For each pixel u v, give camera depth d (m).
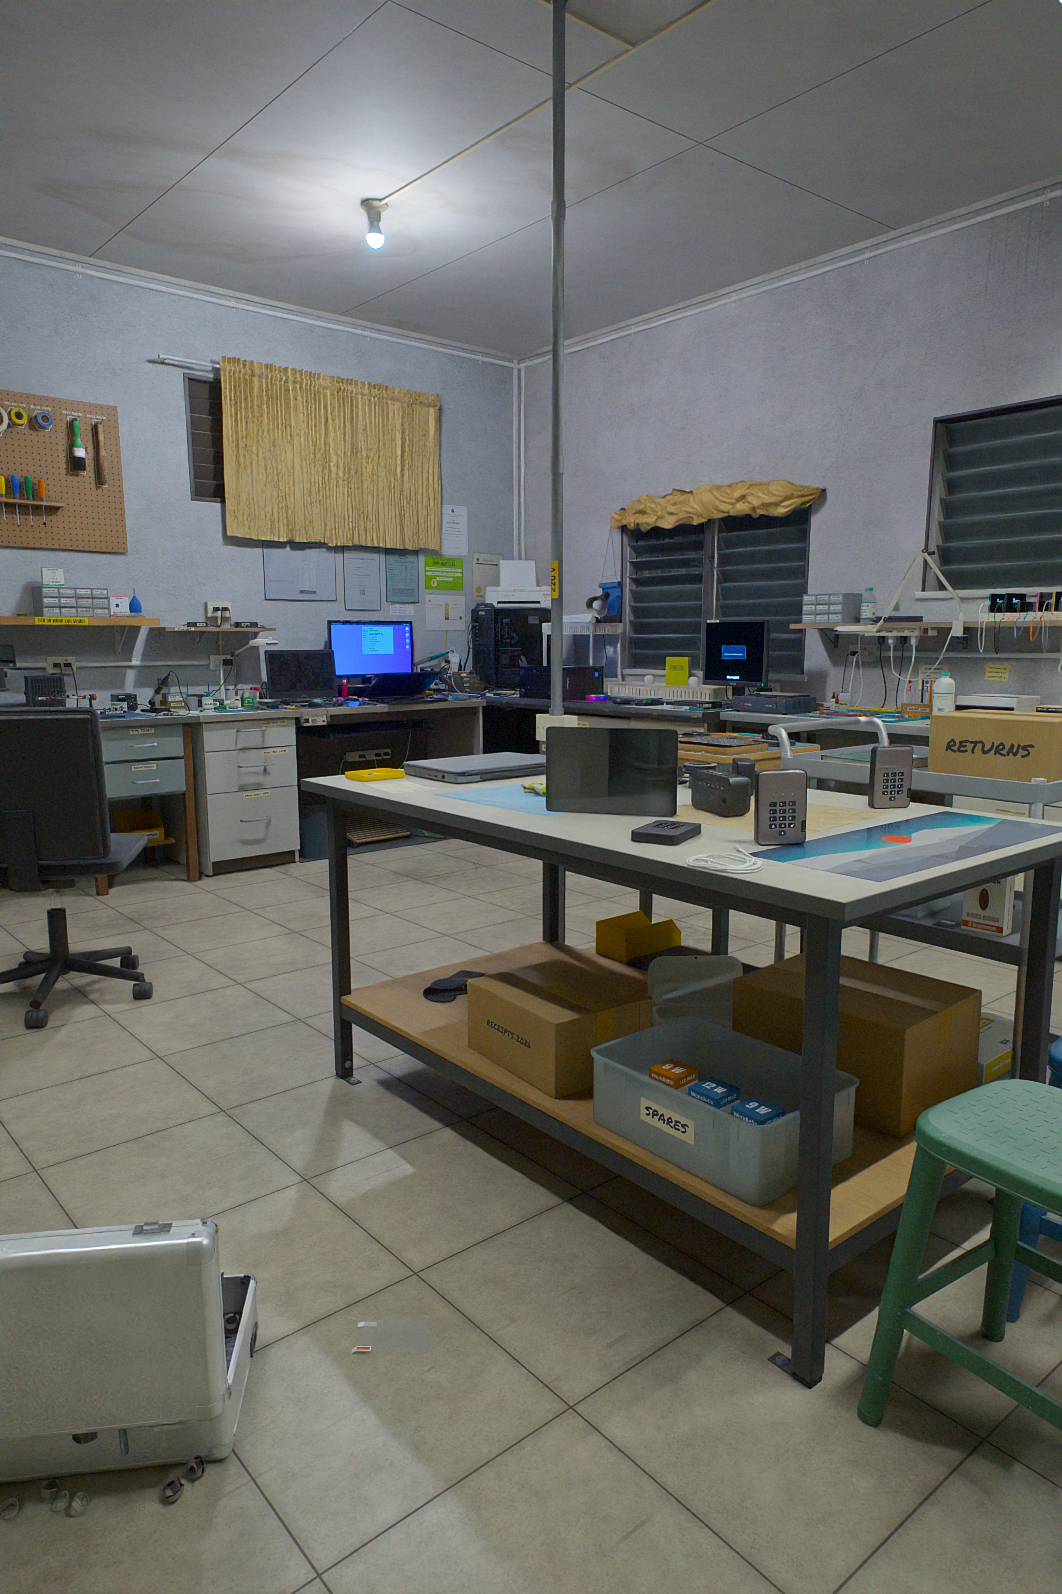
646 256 4.506
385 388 5.492
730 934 3.772
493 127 3.373
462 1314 1.685
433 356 5.733
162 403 4.833
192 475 4.957
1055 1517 1.320
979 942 2.067
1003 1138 1.343
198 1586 1.225
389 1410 1.484
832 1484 1.361
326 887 4.477
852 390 4.483
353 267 4.637
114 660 4.830
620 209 4.013
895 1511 1.323
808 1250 1.494
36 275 4.446
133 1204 2.013
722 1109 1.718
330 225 4.169
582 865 1.789
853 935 3.761
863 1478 1.371
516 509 6.215
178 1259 1.270
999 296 3.982
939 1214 1.975
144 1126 2.326
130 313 4.700
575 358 5.753
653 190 3.846
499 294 4.996
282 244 4.373
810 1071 1.457
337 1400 1.504
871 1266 1.814
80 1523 1.311
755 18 2.803
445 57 2.976
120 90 3.173
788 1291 1.744
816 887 1.416
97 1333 1.281
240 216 4.089
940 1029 1.877
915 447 4.291
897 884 1.433
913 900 1.447
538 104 3.226
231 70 3.053
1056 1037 2.402
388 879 4.619
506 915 4.027
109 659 4.816
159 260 4.575
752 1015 2.019
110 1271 1.263
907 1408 1.491
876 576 4.482
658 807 1.943
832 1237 1.526
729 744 2.577
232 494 5.041
